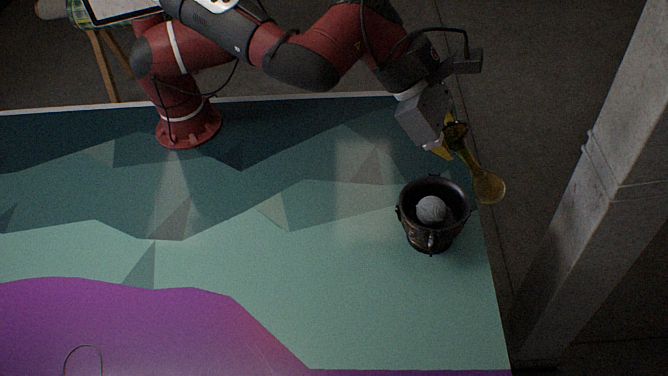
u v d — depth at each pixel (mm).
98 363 944
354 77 2785
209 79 2862
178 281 1070
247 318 1000
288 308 1011
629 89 807
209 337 974
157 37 1085
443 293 1014
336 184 1243
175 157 1348
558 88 2621
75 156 1379
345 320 985
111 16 1091
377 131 1372
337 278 1054
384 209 1178
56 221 1211
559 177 2176
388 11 693
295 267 1079
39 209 1243
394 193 1211
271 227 1160
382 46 703
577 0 3302
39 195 1279
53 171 1341
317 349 946
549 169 2213
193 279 1071
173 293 1049
